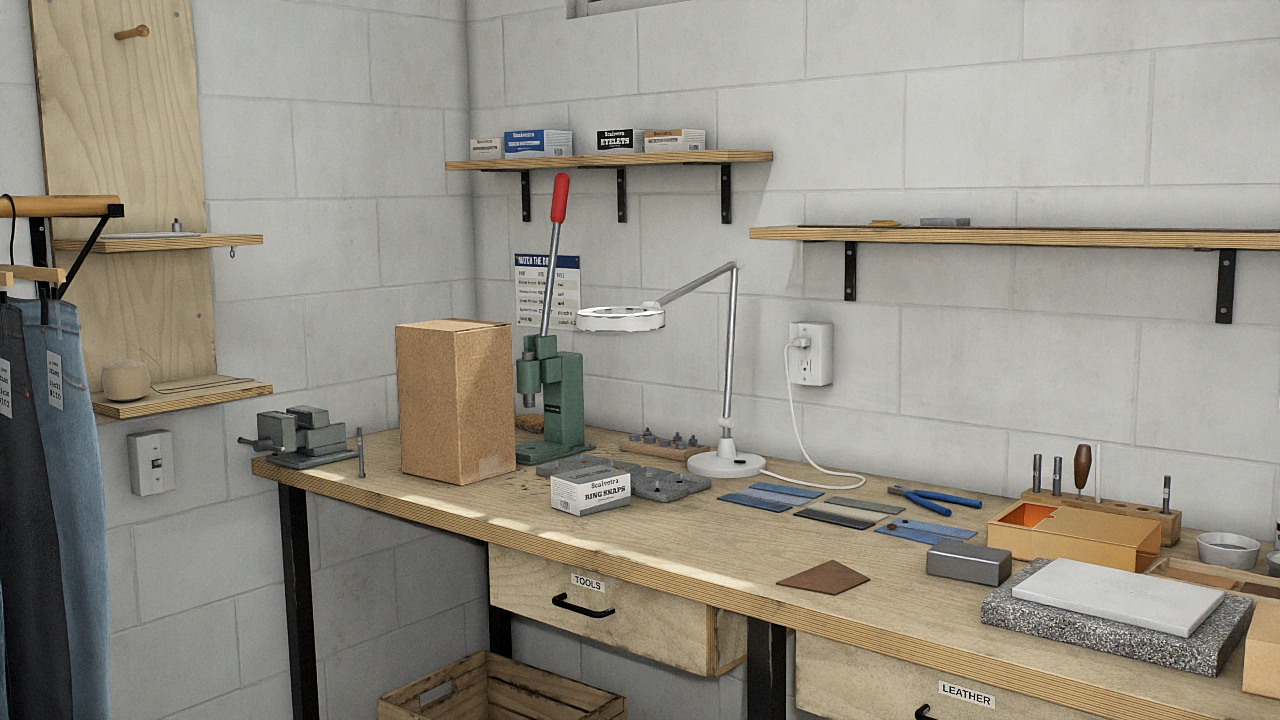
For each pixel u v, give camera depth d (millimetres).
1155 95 1677
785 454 2197
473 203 2703
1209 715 1118
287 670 2420
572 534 1736
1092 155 1748
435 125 2600
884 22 1948
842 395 2096
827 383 2089
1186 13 1636
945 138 1901
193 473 2215
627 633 1669
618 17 2337
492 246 2677
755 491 1954
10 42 1896
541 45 2491
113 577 2110
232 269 2242
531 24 2503
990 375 1901
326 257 2406
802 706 1474
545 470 2083
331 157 2394
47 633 1550
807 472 2089
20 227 1933
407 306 2583
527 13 2507
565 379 2252
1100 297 1766
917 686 1358
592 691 2390
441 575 2732
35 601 1548
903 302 1990
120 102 2030
